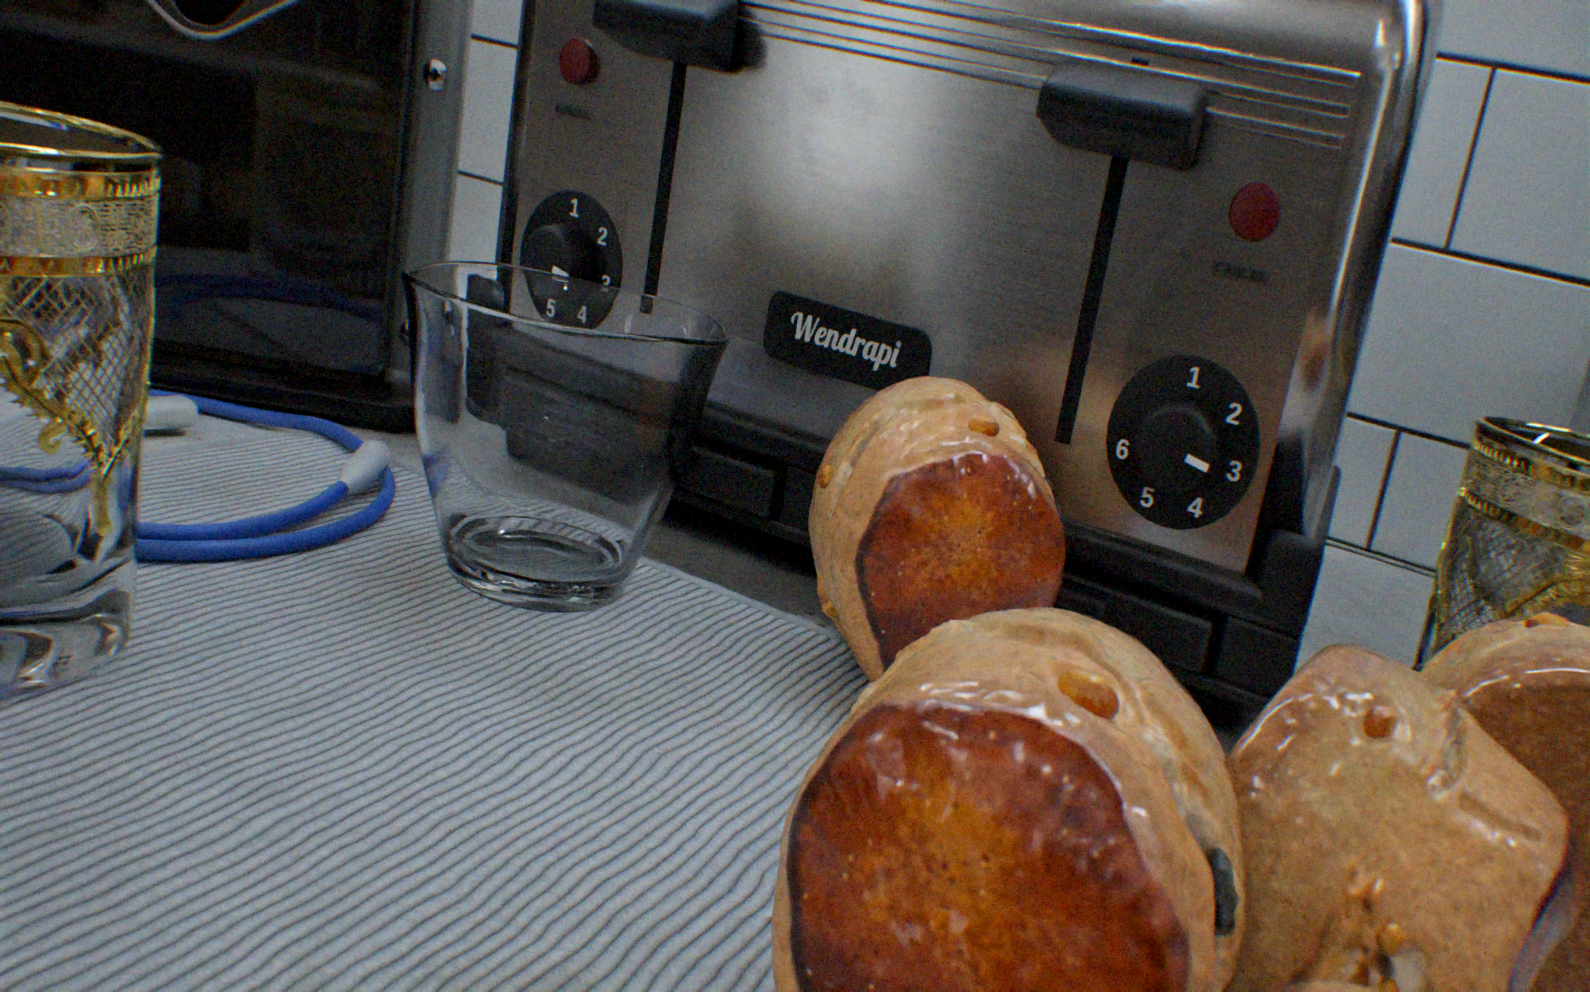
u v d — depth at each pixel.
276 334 0.512
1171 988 0.170
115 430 0.270
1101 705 0.184
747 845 0.272
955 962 0.177
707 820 0.278
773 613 0.402
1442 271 0.645
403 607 0.348
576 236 0.461
